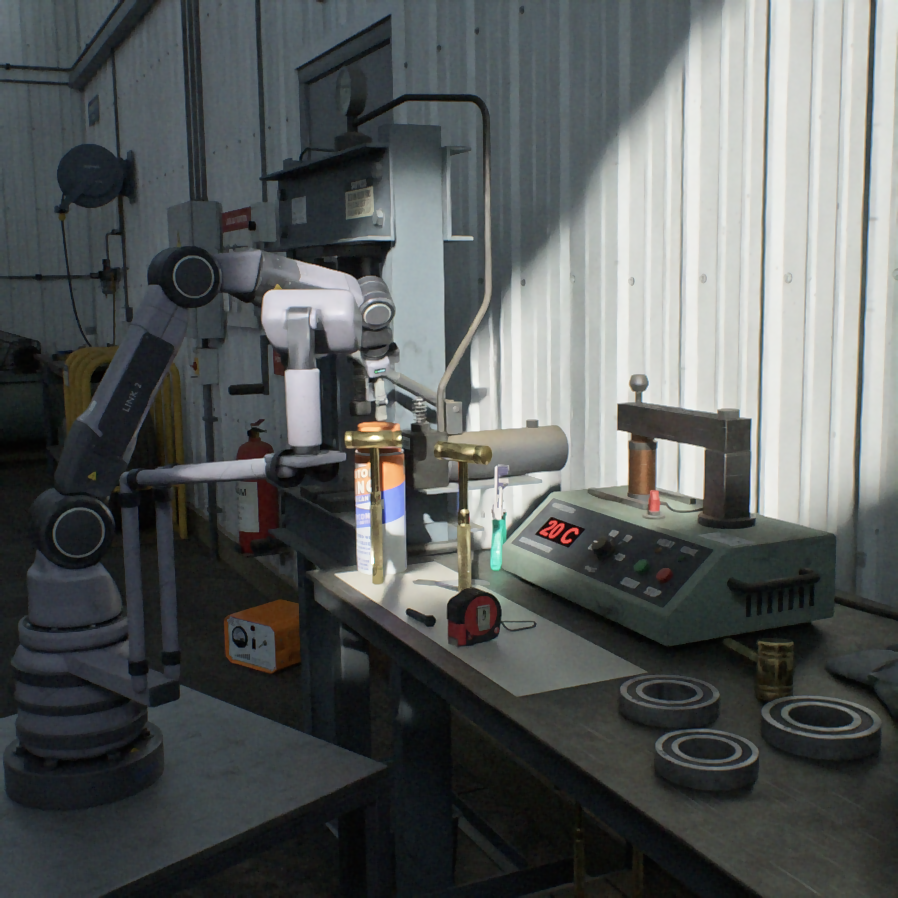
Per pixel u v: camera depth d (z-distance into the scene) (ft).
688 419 5.453
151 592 16.605
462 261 9.847
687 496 5.869
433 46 9.997
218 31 16.507
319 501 8.324
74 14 28.903
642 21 7.237
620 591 5.130
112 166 23.081
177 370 19.646
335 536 8.514
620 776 3.658
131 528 4.198
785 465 6.338
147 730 5.067
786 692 4.228
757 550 4.939
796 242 6.129
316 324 3.577
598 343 7.983
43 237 29.304
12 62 28.497
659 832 3.334
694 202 6.855
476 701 4.510
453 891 7.970
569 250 8.235
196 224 17.007
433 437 7.061
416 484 7.051
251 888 8.416
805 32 5.954
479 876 8.534
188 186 18.846
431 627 5.257
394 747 7.826
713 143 6.694
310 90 13.202
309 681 9.591
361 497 6.178
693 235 6.883
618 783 3.608
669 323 7.214
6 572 17.911
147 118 21.843
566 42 8.031
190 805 4.727
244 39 15.219
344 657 6.239
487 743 9.940
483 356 9.621
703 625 4.863
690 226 6.876
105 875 4.175
